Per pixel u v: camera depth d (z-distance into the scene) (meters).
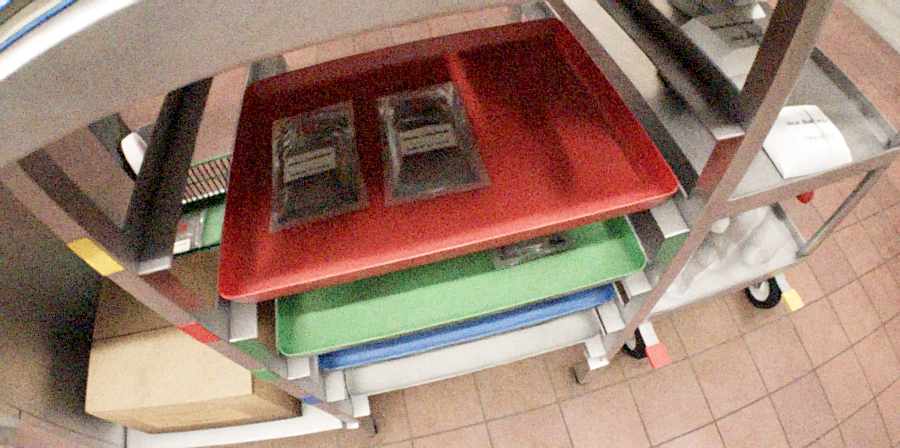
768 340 0.851
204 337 0.323
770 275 0.748
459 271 0.511
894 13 1.814
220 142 1.362
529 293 0.488
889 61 1.477
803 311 0.877
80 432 0.528
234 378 0.542
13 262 0.479
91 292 0.677
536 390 0.851
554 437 0.793
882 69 1.433
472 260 0.518
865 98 0.529
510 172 0.427
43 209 0.172
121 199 0.842
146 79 0.108
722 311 0.906
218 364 0.555
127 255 0.234
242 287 0.371
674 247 0.413
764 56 0.233
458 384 0.870
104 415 0.527
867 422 0.690
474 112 0.481
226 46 0.109
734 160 0.295
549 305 0.611
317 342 0.470
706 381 0.821
